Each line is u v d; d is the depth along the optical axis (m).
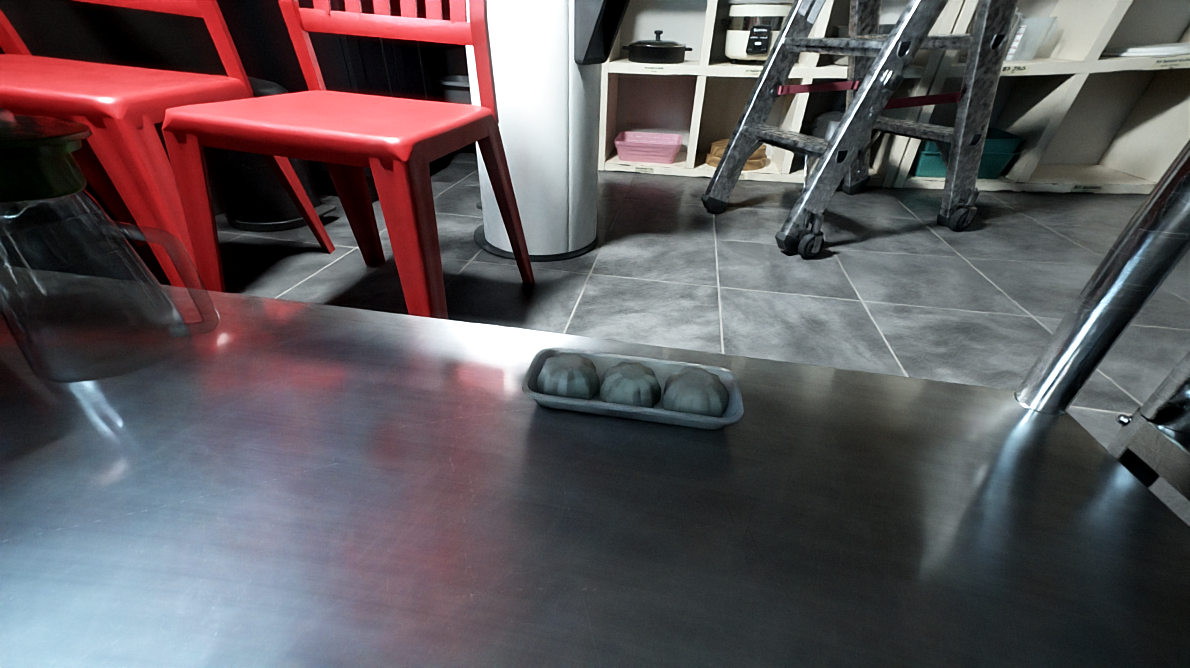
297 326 0.723
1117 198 1.979
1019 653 0.385
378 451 0.523
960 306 1.253
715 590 0.407
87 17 1.305
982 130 1.556
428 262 0.811
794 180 2.175
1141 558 0.458
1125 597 0.428
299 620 0.384
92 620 0.390
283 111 0.881
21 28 1.203
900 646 0.381
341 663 0.360
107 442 0.533
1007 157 2.039
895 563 0.435
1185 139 1.945
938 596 0.414
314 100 0.989
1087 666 0.383
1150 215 0.508
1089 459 0.551
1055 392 0.595
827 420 0.583
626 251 1.503
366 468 0.503
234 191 1.476
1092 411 0.934
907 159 2.067
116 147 0.872
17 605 0.402
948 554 0.446
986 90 1.481
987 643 0.389
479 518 0.456
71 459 0.515
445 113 0.944
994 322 1.190
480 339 0.707
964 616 0.403
